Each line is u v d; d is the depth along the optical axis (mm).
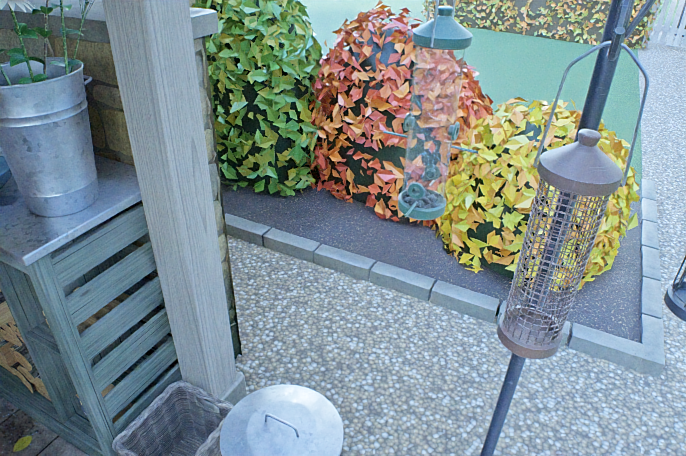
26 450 1618
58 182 1129
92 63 1317
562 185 441
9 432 1672
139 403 1538
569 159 443
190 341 1510
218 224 1650
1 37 1452
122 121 1378
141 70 1063
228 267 1781
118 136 1413
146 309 1451
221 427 1452
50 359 1501
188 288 1377
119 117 1379
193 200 1274
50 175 1111
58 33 1317
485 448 995
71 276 1179
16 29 882
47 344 1365
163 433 1572
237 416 1345
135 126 1158
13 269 1314
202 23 1306
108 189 1298
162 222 1287
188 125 1182
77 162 1142
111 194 1276
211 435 1430
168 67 1076
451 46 631
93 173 1212
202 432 1657
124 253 1632
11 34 1434
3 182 1240
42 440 1654
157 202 1257
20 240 1091
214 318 1505
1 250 1073
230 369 1673
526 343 544
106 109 1396
